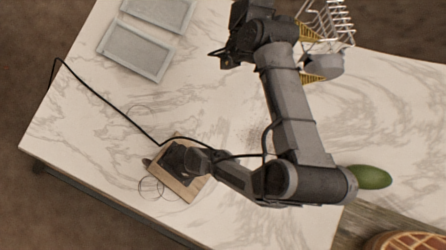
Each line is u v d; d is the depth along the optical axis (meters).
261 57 0.640
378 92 1.026
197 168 0.796
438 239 0.907
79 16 2.035
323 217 0.948
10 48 1.984
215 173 0.755
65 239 1.762
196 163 0.802
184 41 1.052
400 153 0.989
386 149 0.991
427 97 1.023
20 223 1.774
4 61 1.966
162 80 1.024
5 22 2.018
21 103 1.914
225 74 1.032
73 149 0.974
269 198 0.570
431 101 1.021
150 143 0.982
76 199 1.806
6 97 1.920
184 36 1.056
